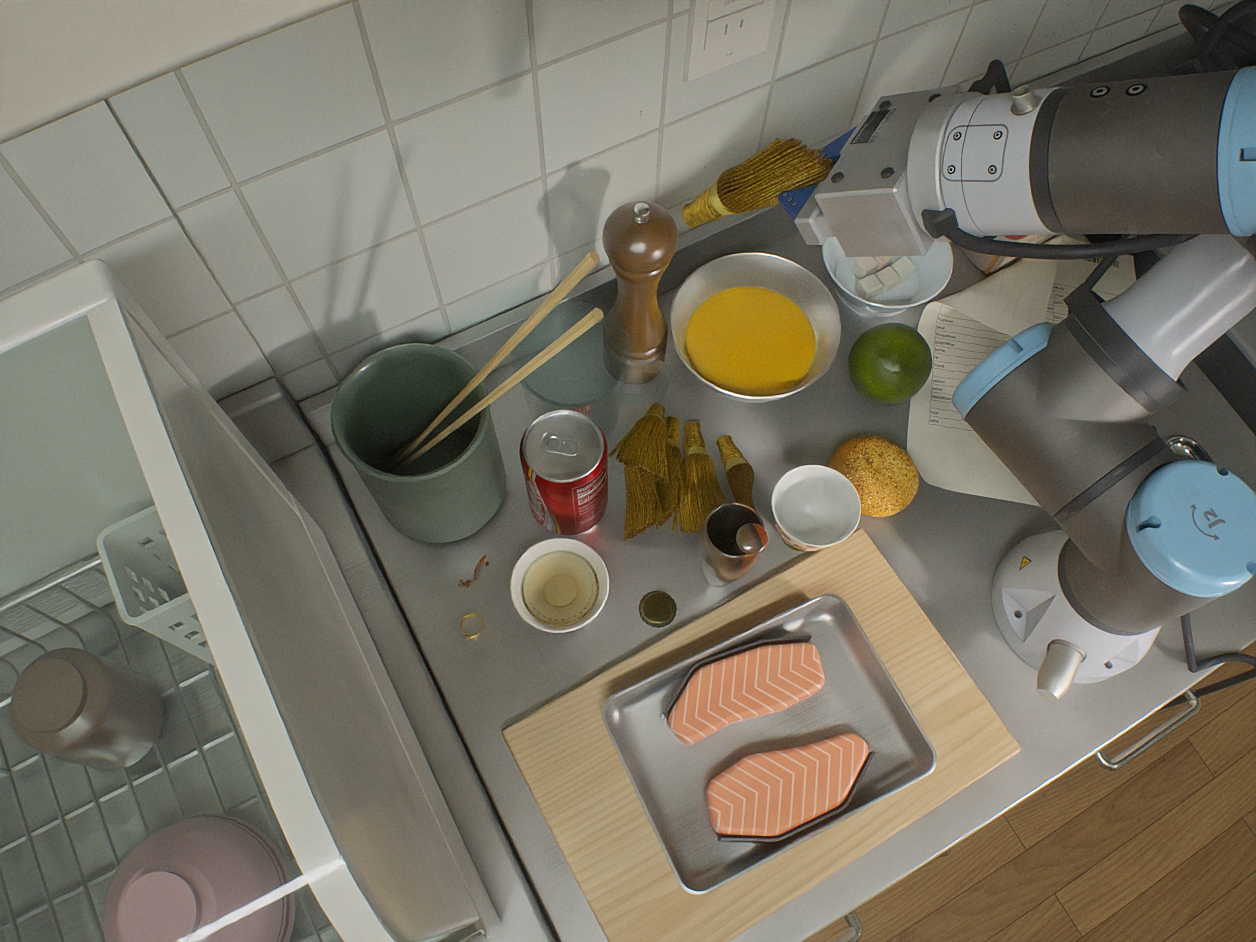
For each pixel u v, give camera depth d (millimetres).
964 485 819
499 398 844
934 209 425
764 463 824
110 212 522
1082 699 748
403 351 697
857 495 740
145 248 557
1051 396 632
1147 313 605
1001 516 809
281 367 726
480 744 725
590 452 699
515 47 577
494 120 620
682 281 891
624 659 753
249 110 518
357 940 331
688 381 855
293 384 751
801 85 755
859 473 785
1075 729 739
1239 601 783
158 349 458
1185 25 487
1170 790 1491
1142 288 613
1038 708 745
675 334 812
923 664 741
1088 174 370
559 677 746
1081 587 673
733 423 839
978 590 782
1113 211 373
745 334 841
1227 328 600
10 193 476
